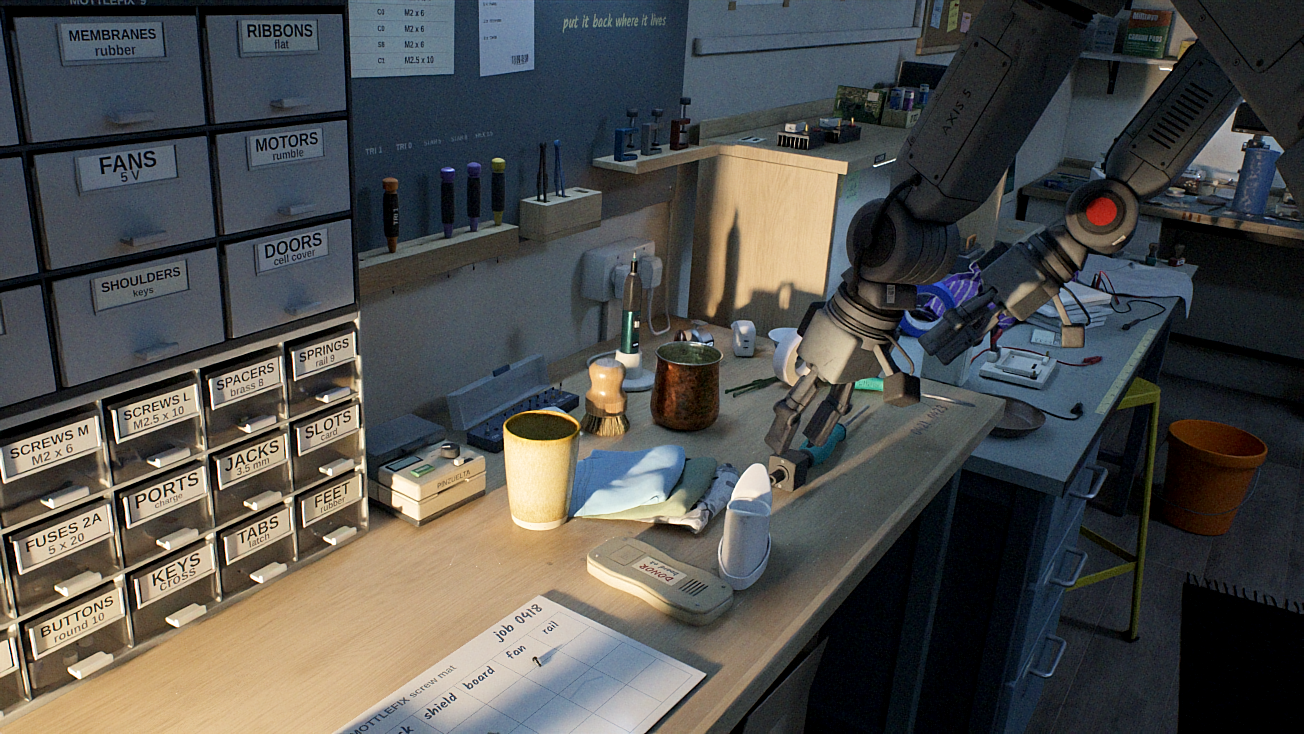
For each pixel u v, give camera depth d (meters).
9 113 0.701
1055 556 1.818
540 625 0.964
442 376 1.392
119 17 0.748
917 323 2.197
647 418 1.419
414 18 1.176
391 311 1.282
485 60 1.289
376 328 1.268
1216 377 4.293
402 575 1.032
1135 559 2.517
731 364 1.630
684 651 0.946
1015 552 1.669
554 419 1.151
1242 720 2.307
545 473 1.093
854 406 1.503
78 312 0.775
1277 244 3.522
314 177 0.929
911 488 1.274
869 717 1.943
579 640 0.947
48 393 0.775
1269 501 3.329
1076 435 1.757
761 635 0.976
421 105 1.217
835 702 1.975
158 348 0.820
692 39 1.718
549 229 1.406
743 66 1.886
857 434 1.412
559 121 1.443
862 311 0.924
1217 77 1.061
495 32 1.292
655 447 1.257
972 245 2.647
